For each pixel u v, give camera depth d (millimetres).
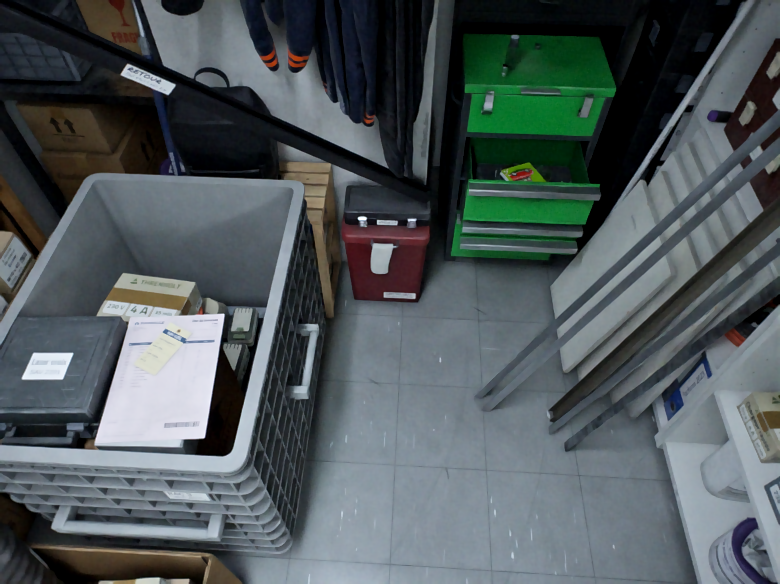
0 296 1525
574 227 1880
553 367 2054
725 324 1225
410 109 1502
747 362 1415
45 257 1332
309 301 1676
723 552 1524
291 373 1438
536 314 2200
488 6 1876
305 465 1829
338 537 1694
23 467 1078
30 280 1289
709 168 1585
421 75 1530
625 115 2038
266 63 1433
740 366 1432
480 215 1849
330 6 1313
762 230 1148
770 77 1406
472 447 1867
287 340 1423
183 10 1293
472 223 1891
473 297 2251
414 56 1434
